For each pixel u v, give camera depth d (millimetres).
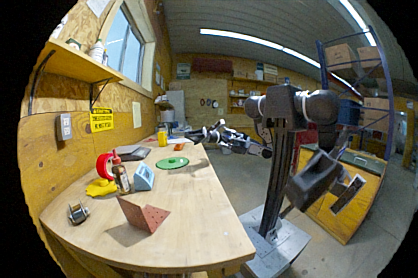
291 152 448
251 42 2757
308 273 475
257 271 361
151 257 137
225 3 1311
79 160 349
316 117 292
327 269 425
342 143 117
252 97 508
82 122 375
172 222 233
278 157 453
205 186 395
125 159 586
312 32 1678
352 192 135
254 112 514
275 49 2976
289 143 427
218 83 3836
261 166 2767
